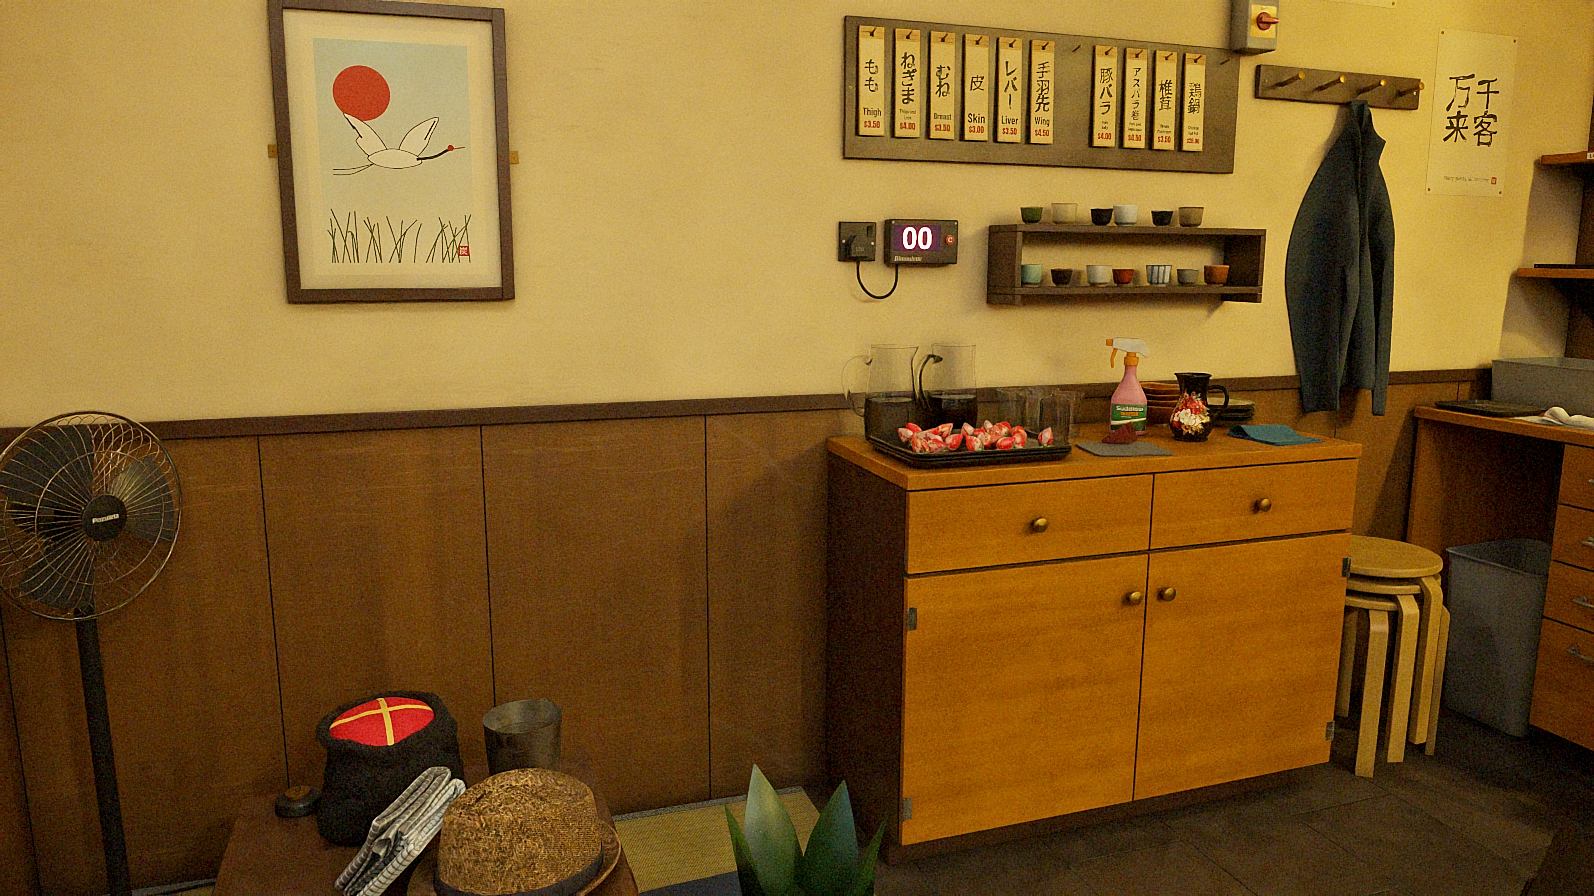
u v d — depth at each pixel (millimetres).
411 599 2170
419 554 2161
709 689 2418
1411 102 2787
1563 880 1267
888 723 2152
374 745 1662
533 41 2075
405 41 1989
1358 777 2572
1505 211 2983
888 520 2099
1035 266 2400
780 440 2377
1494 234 2983
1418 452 2976
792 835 957
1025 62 2409
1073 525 2132
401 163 2021
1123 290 2453
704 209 2239
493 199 2086
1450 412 2850
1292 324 2790
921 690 2078
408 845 1444
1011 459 2092
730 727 2450
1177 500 2207
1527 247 3034
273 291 1996
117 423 1936
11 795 1926
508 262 2105
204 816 2104
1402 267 2889
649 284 2226
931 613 2057
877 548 2161
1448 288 2957
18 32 1798
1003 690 2141
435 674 2210
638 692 2363
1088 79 2468
